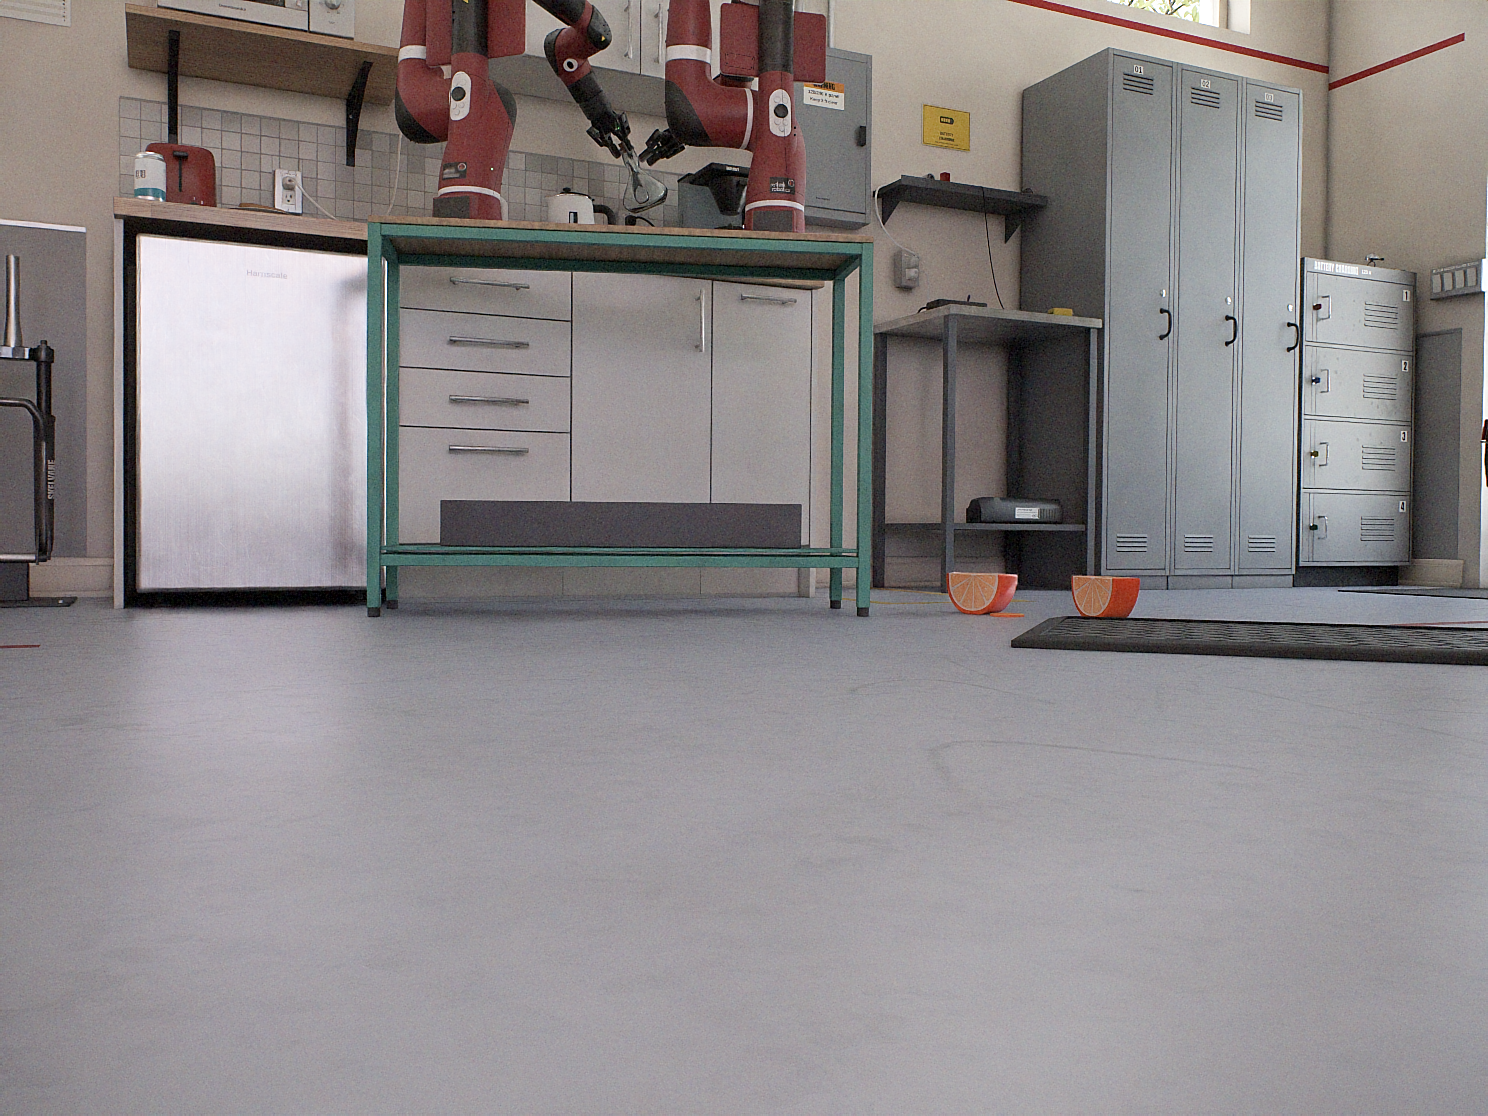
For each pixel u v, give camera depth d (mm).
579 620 2605
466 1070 432
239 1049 448
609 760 1018
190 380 2858
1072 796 893
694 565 2744
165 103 3384
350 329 3004
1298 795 902
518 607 3027
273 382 2933
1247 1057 448
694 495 3439
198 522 2871
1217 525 4402
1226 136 4383
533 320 3238
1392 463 4773
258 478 2923
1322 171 5235
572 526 2760
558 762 1007
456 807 841
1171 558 4315
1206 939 579
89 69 3307
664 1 3643
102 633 2190
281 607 2952
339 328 2993
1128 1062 443
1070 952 559
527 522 2746
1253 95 4432
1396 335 4771
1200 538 4370
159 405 2832
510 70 3594
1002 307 4316
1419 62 4864
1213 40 4965
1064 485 4355
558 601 3298
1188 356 4329
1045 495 4448
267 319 2925
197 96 3419
